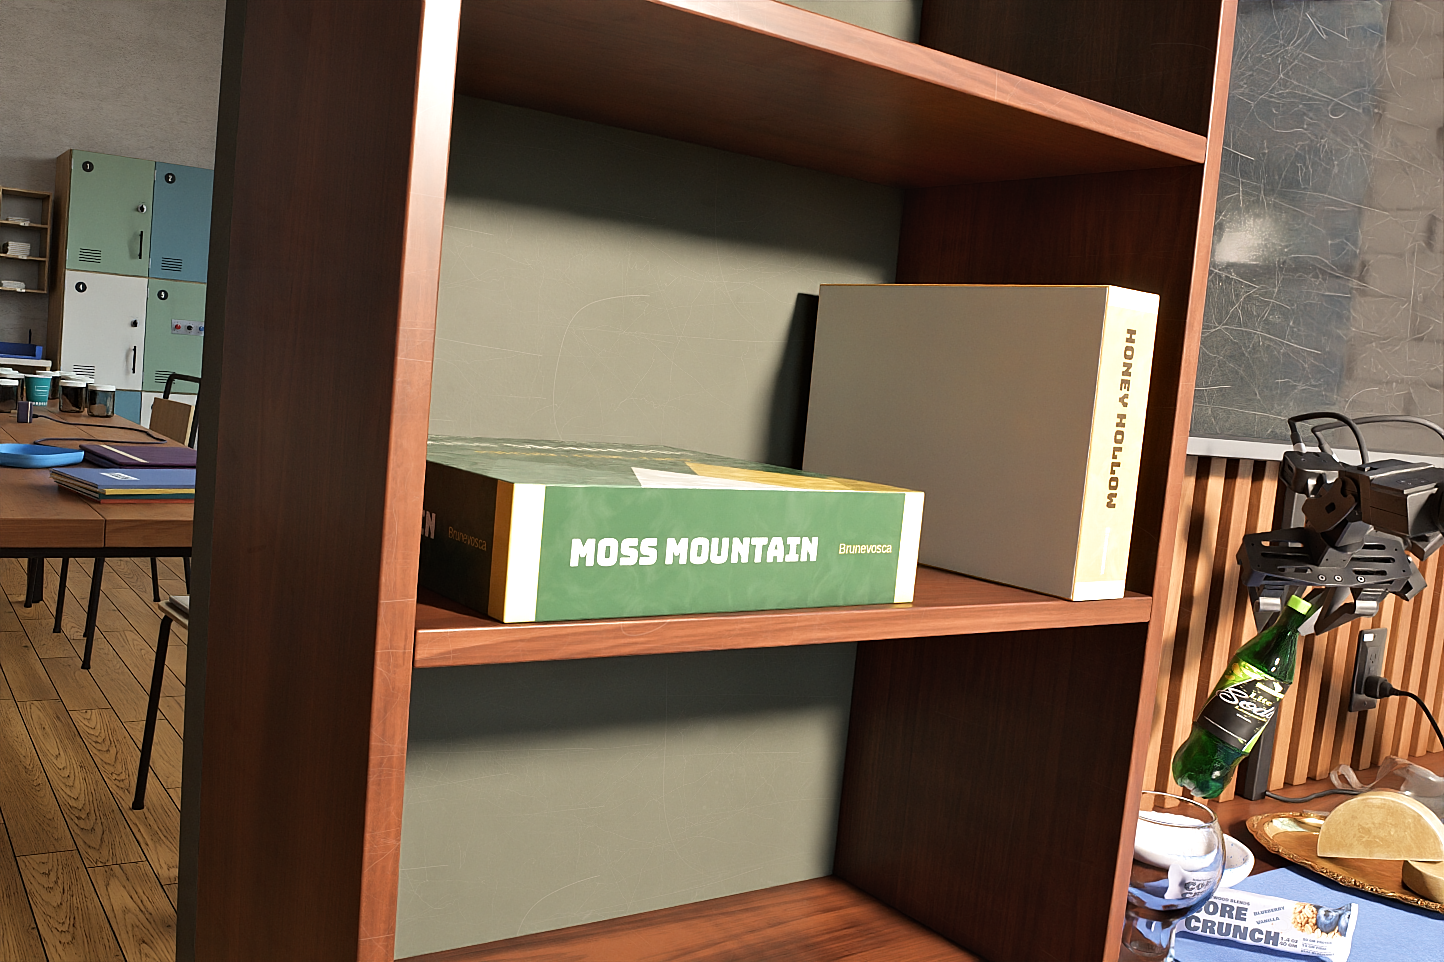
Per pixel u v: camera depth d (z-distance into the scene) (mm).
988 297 947
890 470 1026
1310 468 1165
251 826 769
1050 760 1019
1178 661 1489
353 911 618
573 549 658
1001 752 1062
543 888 1048
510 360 970
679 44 719
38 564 4430
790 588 752
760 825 1174
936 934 1114
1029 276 1048
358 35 641
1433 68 1498
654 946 1043
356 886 615
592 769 1060
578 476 698
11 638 3937
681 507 696
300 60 722
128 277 6323
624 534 676
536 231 968
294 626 703
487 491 656
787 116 893
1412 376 1556
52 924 2111
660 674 1087
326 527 661
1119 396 883
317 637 670
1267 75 1303
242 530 796
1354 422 1220
